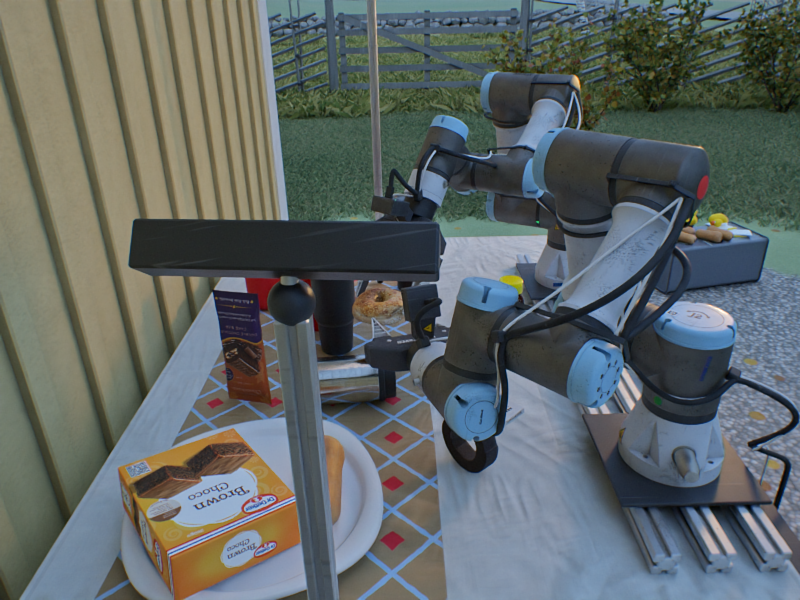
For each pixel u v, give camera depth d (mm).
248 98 2024
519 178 1009
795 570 699
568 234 723
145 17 1218
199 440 814
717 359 715
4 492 811
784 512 1887
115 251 1091
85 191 1020
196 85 1546
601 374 553
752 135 6559
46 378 880
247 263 334
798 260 3632
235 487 733
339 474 792
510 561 721
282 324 355
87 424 1018
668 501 750
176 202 1373
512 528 765
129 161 1178
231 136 1783
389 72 11451
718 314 742
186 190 1472
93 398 1038
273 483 743
